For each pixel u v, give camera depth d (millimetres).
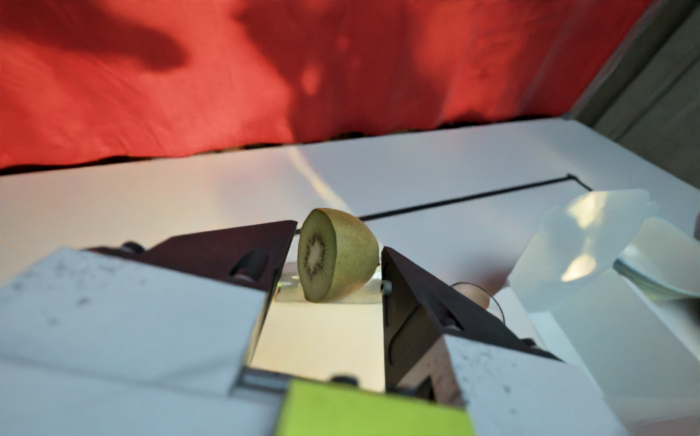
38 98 386
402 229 417
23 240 351
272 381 56
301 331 298
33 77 371
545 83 691
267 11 388
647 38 1578
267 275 67
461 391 52
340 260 97
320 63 461
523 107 727
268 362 274
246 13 388
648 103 1518
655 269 372
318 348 287
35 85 376
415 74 544
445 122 679
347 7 427
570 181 545
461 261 383
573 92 718
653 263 376
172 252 63
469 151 596
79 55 363
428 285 94
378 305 326
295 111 511
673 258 360
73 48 356
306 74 465
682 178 1416
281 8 387
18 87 368
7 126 401
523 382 59
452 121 688
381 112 571
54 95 394
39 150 436
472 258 388
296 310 314
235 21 393
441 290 94
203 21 380
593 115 1903
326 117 545
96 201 408
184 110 452
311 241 118
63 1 320
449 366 58
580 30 601
